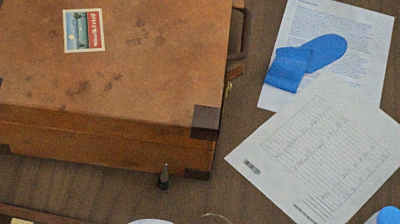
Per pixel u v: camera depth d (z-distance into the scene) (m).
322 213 1.114
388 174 1.165
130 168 1.122
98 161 1.111
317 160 1.167
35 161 1.117
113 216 1.078
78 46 1.050
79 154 1.097
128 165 1.112
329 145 1.185
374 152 1.184
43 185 1.096
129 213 1.083
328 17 1.343
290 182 1.139
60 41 1.053
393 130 1.214
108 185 1.106
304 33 1.316
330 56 1.288
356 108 1.232
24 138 1.072
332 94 1.243
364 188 1.146
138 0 1.112
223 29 1.095
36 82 1.008
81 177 1.109
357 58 1.295
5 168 1.105
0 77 1.007
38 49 1.041
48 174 1.107
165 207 1.095
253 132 1.186
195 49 1.069
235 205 1.108
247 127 1.190
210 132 0.997
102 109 0.994
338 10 1.356
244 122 1.195
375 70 1.283
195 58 1.059
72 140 1.062
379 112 1.230
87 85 1.014
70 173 1.111
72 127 1.029
